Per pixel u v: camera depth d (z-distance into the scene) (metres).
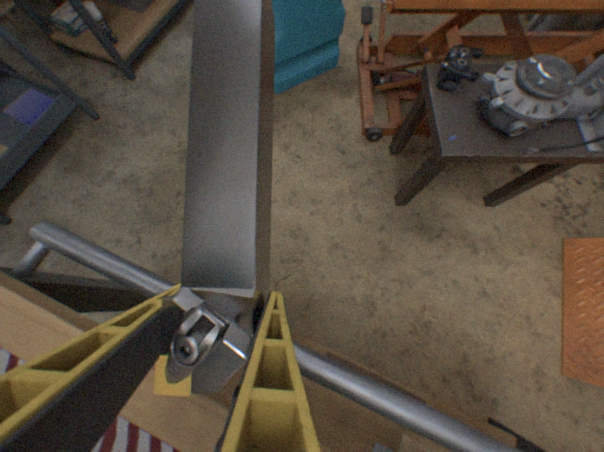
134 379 0.063
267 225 0.094
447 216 1.070
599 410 0.846
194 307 0.069
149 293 0.211
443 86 0.735
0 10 1.187
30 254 0.226
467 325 0.933
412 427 0.181
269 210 0.098
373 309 0.953
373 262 1.010
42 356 0.051
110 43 1.150
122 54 1.220
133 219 1.076
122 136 1.212
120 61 1.221
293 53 1.121
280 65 1.178
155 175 1.143
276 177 1.136
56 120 1.087
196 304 0.074
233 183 0.078
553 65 0.585
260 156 0.081
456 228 1.053
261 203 0.083
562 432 0.827
